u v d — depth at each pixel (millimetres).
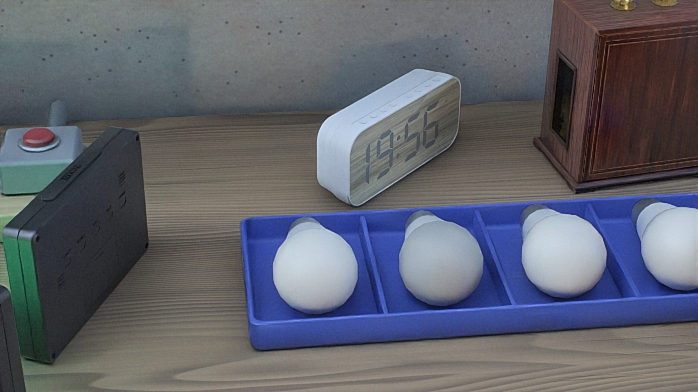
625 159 1031
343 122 985
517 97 1192
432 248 855
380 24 1136
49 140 969
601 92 992
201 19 1112
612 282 915
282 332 841
